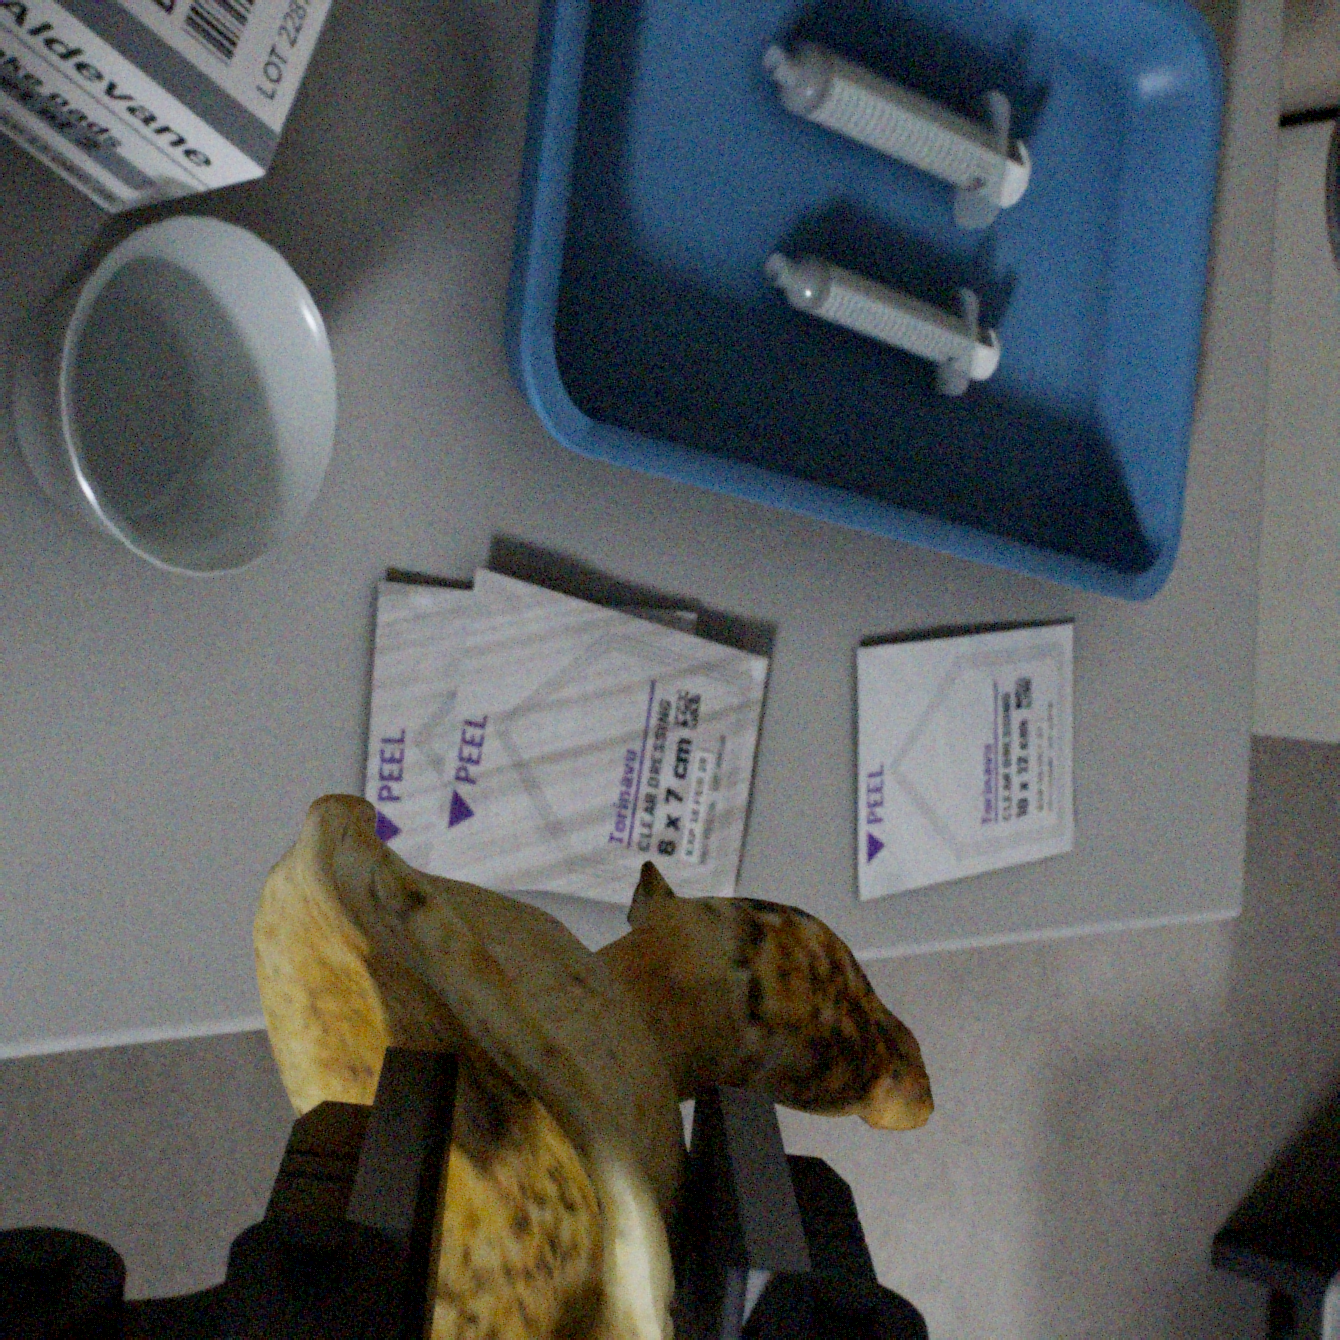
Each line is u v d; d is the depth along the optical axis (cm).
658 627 62.6
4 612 49.4
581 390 60.3
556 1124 16.8
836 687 68.7
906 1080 19.8
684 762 63.2
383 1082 17.2
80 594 50.7
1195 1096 238.4
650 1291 15.5
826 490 63.1
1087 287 76.1
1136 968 229.6
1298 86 159.0
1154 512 75.4
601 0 60.3
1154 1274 234.4
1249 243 83.7
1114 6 72.9
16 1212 143.1
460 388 58.0
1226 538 83.5
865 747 69.3
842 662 68.8
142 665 51.8
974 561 73.1
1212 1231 241.9
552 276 55.7
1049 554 70.5
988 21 71.8
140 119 44.7
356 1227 14.5
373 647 56.4
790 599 67.0
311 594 55.0
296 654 54.8
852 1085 19.4
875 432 68.8
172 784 52.5
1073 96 75.1
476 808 58.2
